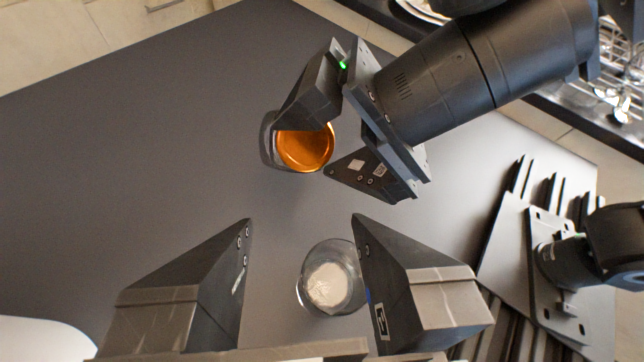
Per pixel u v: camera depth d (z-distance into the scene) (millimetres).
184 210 373
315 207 406
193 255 107
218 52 569
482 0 107
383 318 116
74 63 841
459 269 90
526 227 398
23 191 354
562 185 473
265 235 371
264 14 678
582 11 109
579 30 112
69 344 243
